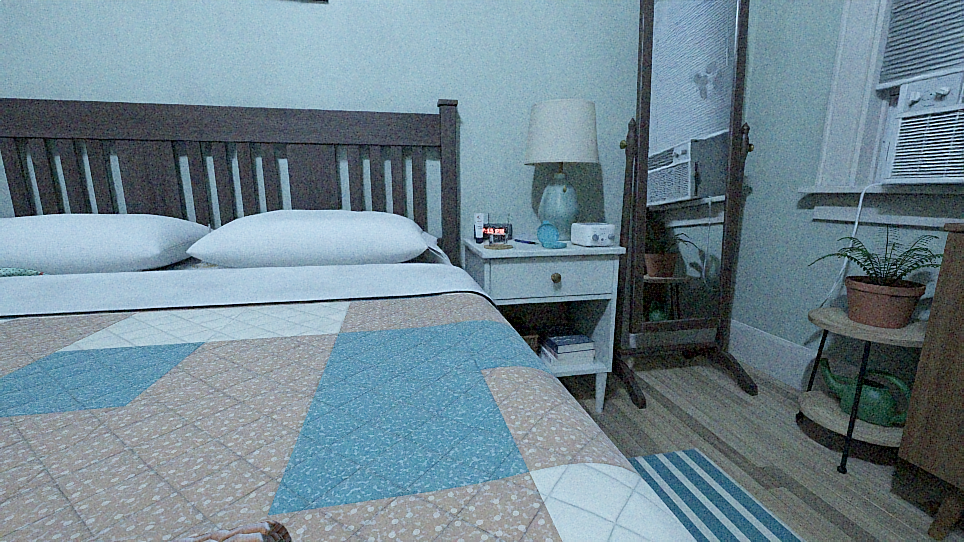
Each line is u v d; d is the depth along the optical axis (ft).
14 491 1.002
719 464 4.037
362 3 4.916
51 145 4.570
